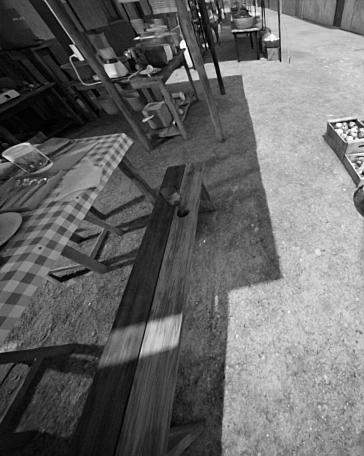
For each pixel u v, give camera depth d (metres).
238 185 1.800
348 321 1.021
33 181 0.873
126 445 0.518
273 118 2.729
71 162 0.977
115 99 1.838
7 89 2.283
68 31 1.445
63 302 1.170
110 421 0.550
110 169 1.027
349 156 1.850
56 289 1.228
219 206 1.639
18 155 0.853
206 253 1.343
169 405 0.566
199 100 3.365
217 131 2.257
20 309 0.575
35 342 1.037
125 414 0.558
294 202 1.623
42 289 1.234
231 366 0.925
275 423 0.795
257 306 1.096
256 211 1.577
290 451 0.744
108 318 1.098
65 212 0.755
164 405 0.566
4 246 0.650
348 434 0.766
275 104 3.063
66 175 0.902
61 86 2.704
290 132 2.425
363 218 1.467
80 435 0.535
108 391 0.593
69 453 0.515
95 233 1.515
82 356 0.984
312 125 2.522
